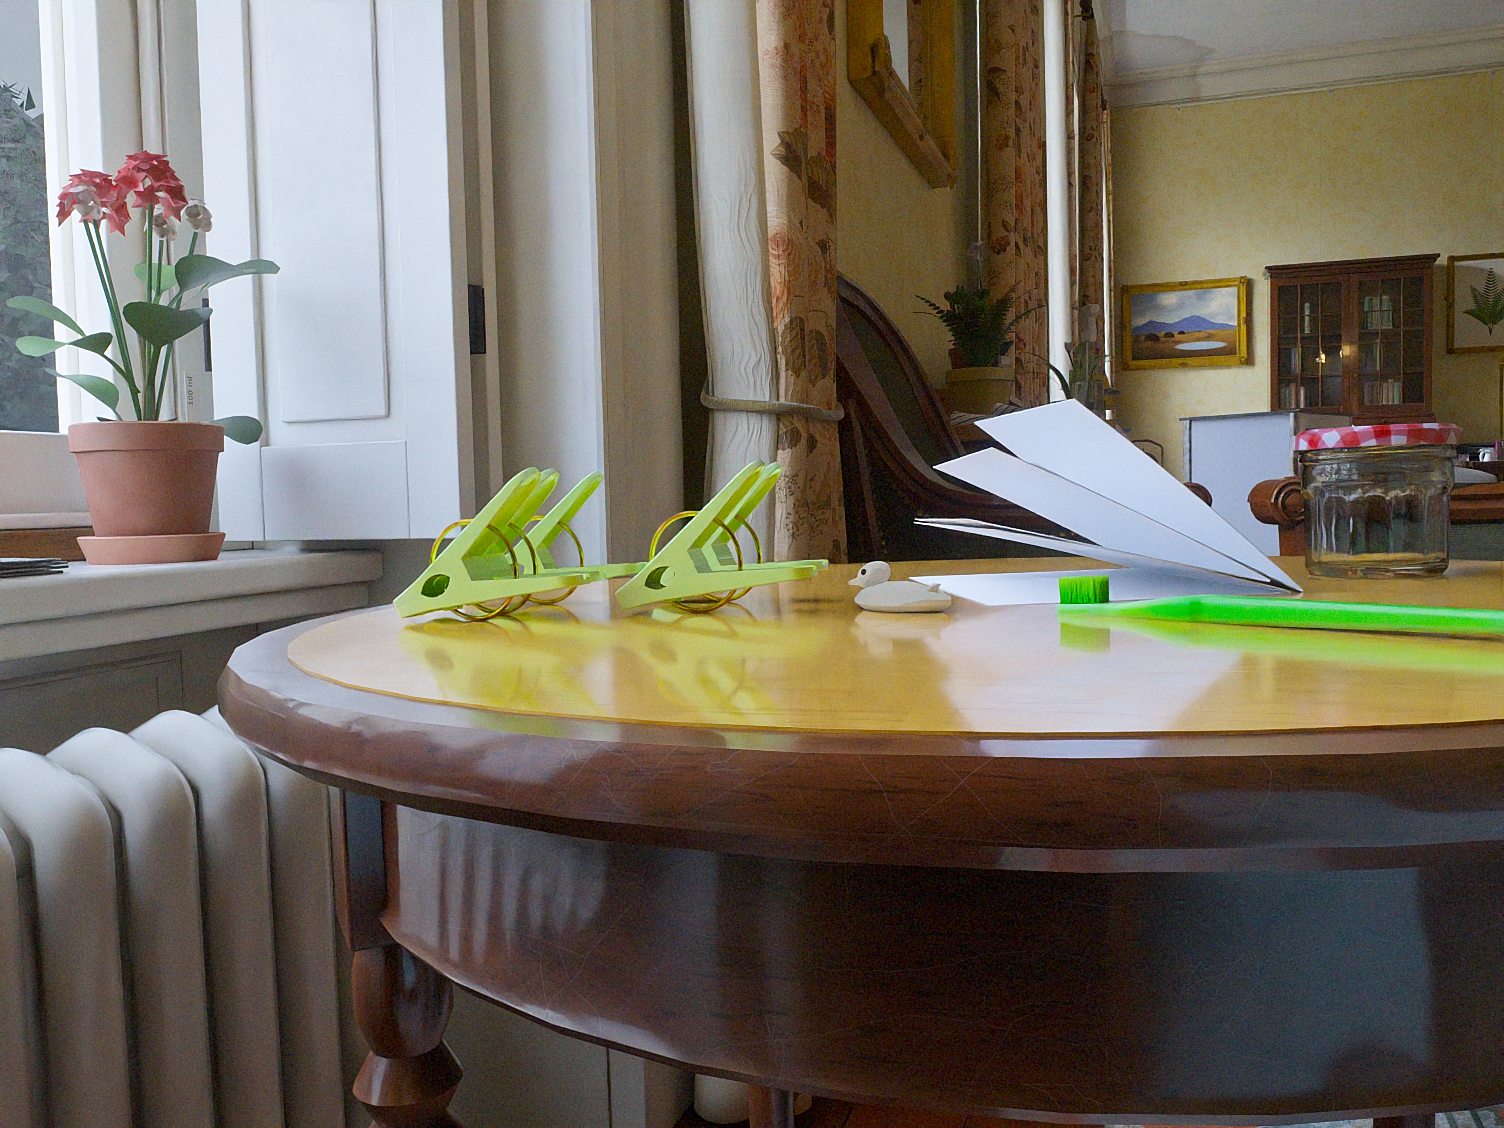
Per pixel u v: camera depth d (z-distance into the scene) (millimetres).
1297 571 597
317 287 1077
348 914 378
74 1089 656
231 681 354
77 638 863
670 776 223
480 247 1074
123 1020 681
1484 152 7721
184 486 967
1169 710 239
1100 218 6653
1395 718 223
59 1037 654
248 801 773
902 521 1491
